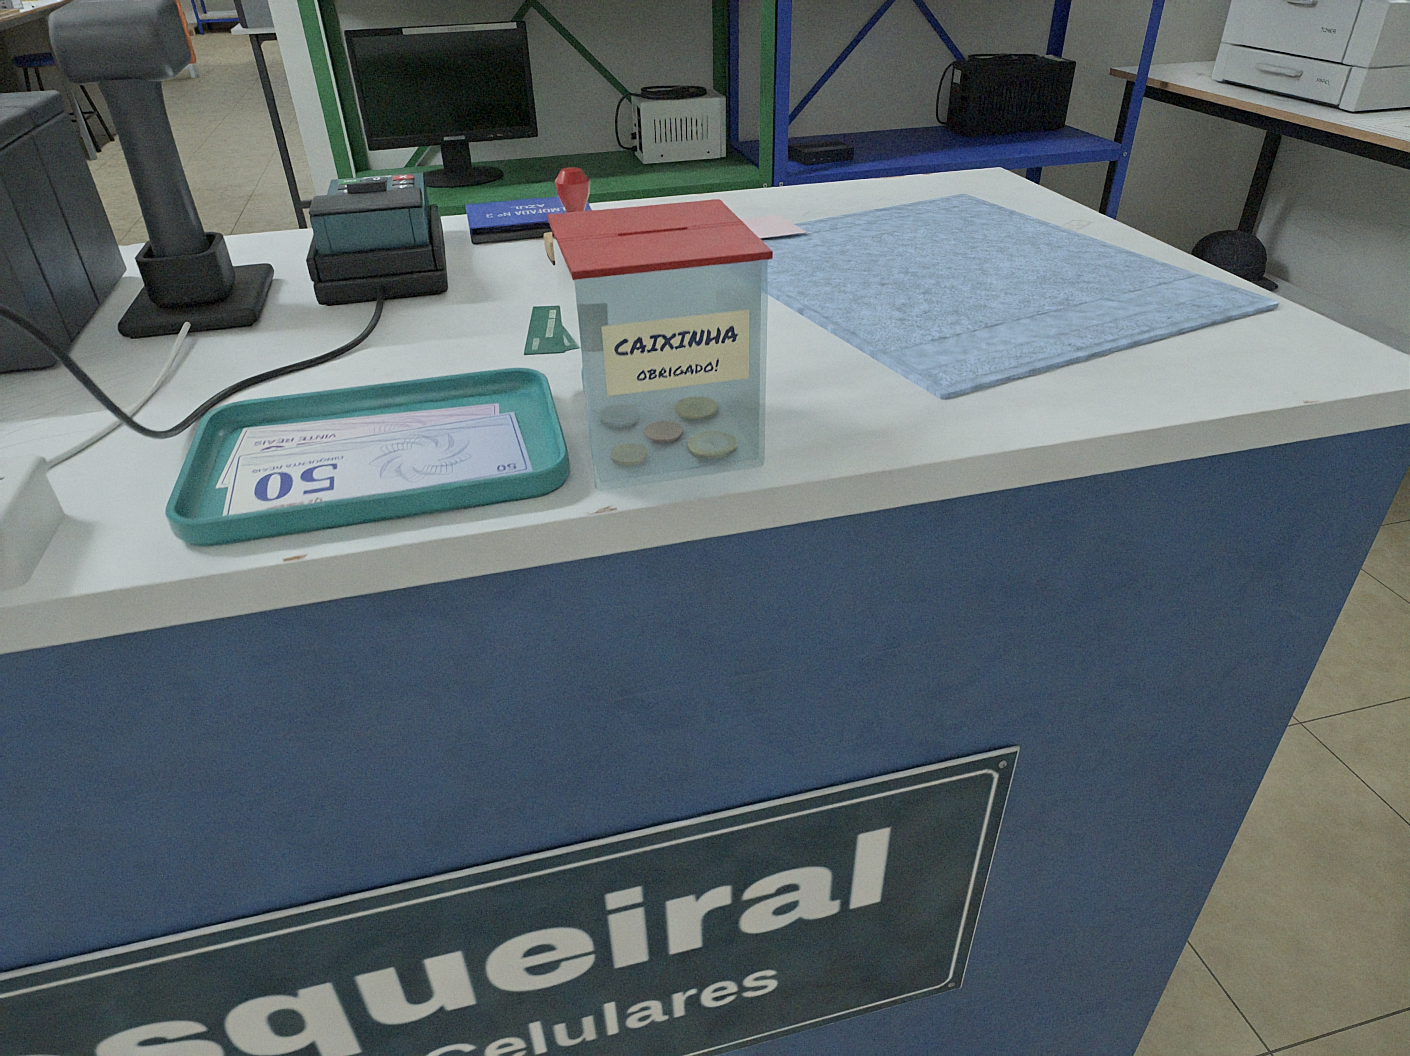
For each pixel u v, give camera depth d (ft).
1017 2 7.966
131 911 1.728
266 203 14.709
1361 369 1.885
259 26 11.623
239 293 2.238
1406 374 1.863
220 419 1.724
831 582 1.723
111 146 18.365
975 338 2.019
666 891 2.066
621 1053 2.389
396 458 1.625
